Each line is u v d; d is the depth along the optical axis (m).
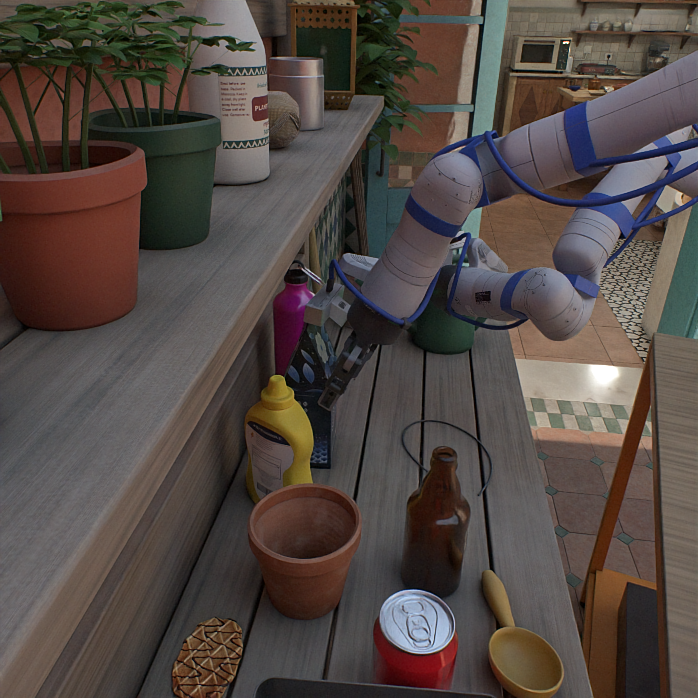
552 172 0.645
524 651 0.645
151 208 0.389
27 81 0.471
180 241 0.408
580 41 7.710
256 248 0.415
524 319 0.927
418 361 1.202
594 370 2.959
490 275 0.921
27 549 0.181
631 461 1.517
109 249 0.291
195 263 0.388
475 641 0.665
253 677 0.624
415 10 1.638
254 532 0.650
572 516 2.084
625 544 1.980
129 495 0.209
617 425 2.560
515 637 0.650
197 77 0.525
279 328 0.964
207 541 0.782
